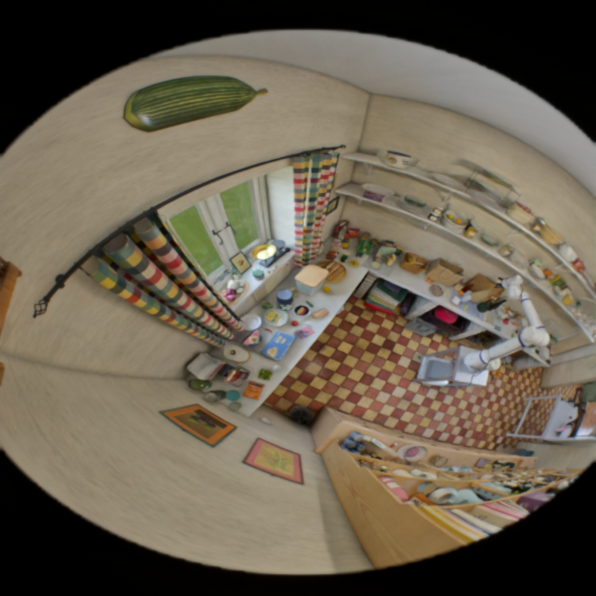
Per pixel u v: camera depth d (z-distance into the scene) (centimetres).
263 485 40.9
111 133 15.5
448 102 31.8
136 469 21.3
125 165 28.3
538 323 88.5
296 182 92.8
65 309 37.1
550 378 173.3
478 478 51.8
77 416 25.2
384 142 106.3
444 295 193.6
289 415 190.7
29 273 21.2
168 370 111.6
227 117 35.7
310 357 229.3
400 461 92.4
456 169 98.3
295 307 172.5
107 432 29.0
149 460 28.7
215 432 74.2
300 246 150.5
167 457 35.4
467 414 182.8
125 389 63.3
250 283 152.7
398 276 203.5
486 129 46.2
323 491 46.1
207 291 82.7
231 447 65.8
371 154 124.1
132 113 13.0
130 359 75.6
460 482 38.5
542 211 75.6
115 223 40.0
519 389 193.1
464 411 186.0
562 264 93.3
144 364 87.0
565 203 50.9
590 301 81.2
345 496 39.8
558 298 102.2
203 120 31.5
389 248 200.8
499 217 112.2
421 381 195.4
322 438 118.8
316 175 89.7
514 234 110.6
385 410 194.7
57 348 36.3
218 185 62.7
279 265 163.2
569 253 69.0
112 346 62.4
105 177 26.3
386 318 260.0
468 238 129.2
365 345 239.2
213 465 43.7
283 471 58.0
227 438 74.2
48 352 32.4
